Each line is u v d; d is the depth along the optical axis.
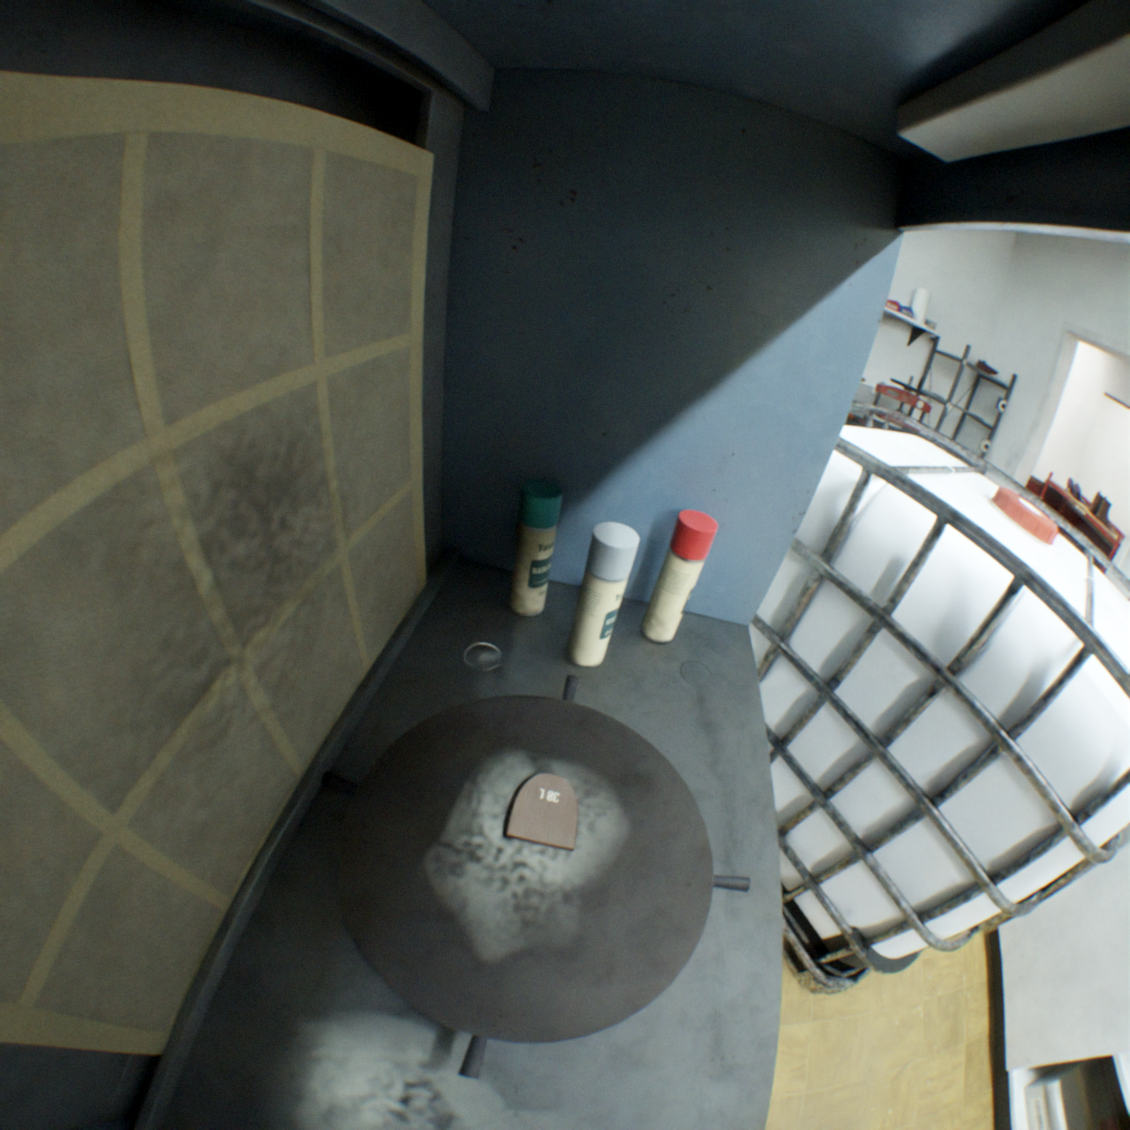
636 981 0.265
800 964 0.900
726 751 0.506
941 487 0.727
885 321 2.179
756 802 0.451
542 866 0.339
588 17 0.189
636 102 0.321
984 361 2.011
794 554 0.864
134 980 0.145
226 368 0.212
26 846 0.098
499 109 0.348
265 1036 0.203
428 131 0.316
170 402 0.180
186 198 0.132
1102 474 1.775
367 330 0.341
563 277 0.463
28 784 0.110
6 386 0.084
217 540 0.243
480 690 0.541
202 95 0.096
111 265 0.112
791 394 0.481
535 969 0.269
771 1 0.108
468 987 0.251
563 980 0.263
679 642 0.651
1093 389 1.676
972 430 2.234
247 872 0.304
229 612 0.266
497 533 0.698
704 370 0.492
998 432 1.962
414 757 0.405
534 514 0.551
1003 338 1.813
